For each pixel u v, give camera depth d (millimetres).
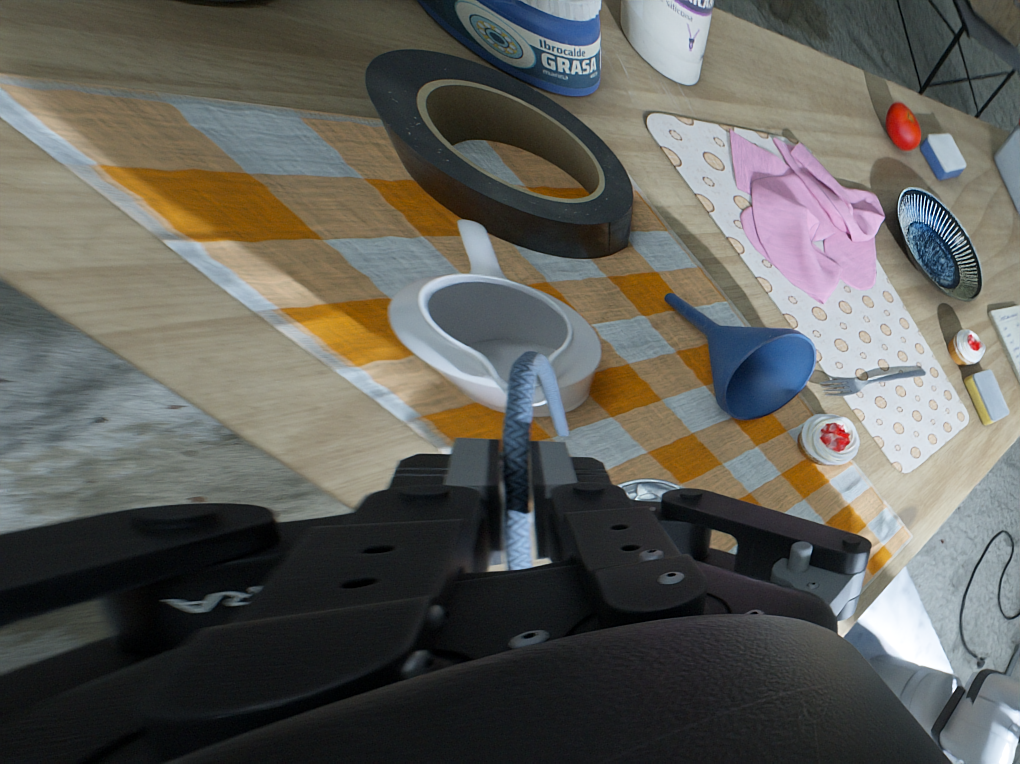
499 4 254
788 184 457
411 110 222
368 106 237
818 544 94
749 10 1278
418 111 224
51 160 169
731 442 361
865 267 535
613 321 310
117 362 465
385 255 231
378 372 222
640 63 363
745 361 371
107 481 450
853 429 421
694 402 344
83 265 170
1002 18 1721
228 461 504
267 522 53
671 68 372
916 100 728
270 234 204
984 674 453
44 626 415
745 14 1263
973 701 430
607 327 306
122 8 187
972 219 810
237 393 190
